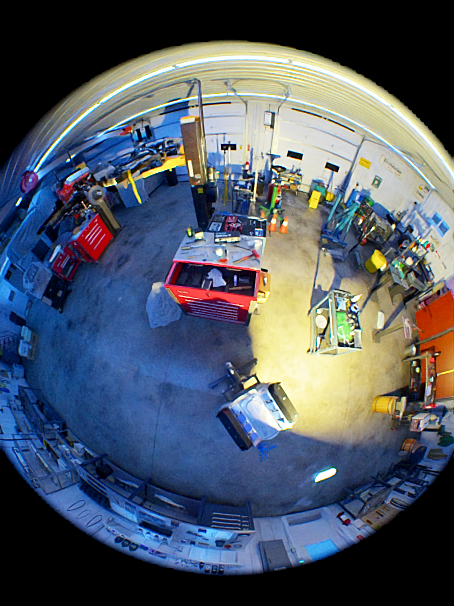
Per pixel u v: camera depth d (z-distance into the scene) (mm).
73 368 2157
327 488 1110
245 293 1740
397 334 2358
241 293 1740
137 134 2592
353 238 3640
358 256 3139
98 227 2843
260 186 4065
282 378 2220
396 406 1249
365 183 3185
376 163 2099
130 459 1508
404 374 1919
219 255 1659
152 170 1698
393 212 3458
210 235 1853
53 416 1375
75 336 2468
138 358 2352
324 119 1599
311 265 3105
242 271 1862
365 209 2881
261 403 1228
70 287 3062
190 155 1712
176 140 2308
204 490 1344
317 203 4396
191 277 1839
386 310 2632
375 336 2385
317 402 2010
